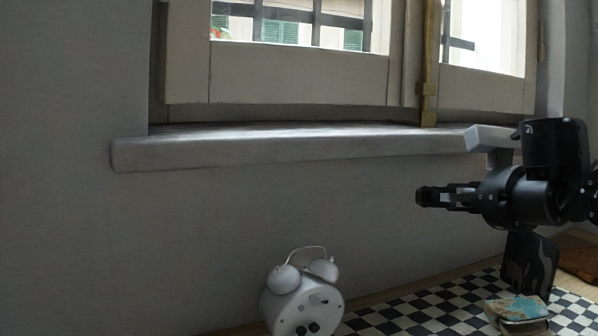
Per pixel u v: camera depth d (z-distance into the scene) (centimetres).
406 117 72.1
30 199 37.5
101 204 41.4
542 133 39.4
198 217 47.0
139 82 40.8
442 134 58.1
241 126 52.6
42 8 34.0
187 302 48.4
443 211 66.8
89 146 39.6
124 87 40.1
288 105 60.8
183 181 45.3
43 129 36.9
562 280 65.3
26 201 37.3
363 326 52.9
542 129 39.4
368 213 58.9
